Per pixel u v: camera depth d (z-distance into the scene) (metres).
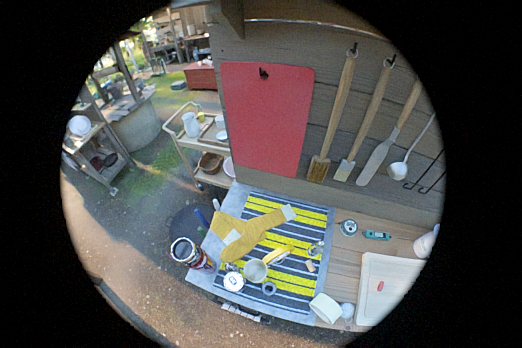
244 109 0.479
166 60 5.664
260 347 0.944
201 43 5.191
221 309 1.144
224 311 1.134
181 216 1.466
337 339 0.916
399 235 0.605
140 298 1.159
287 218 0.695
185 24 4.679
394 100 0.316
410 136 0.358
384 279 0.489
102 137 2.705
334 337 0.932
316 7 0.238
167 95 3.549
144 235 1.549
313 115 0.440
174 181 1.967
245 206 0.750
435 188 0.426
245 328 1.045
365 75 0.308
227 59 0.394
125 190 1.918
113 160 1.963
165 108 3.151
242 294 0.531
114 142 1.756
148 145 2.441
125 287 1.207
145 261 1.382
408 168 0.406
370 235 0.611
